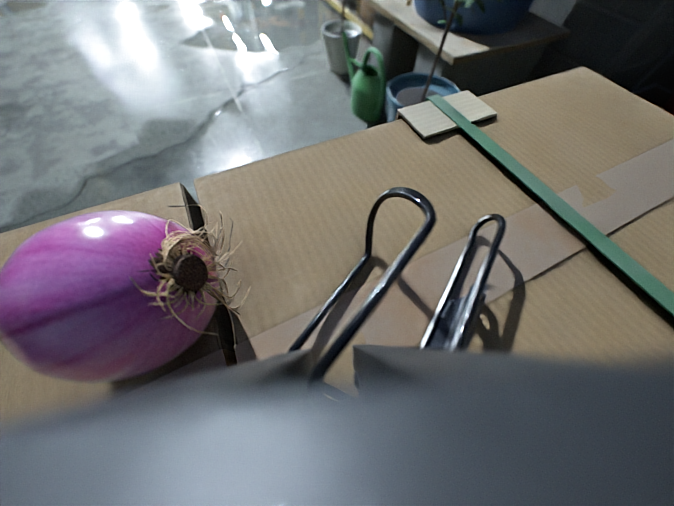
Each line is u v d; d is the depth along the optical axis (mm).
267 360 61
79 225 93
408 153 232
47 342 80
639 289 171
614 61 1196
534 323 156
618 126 267
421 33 1124
